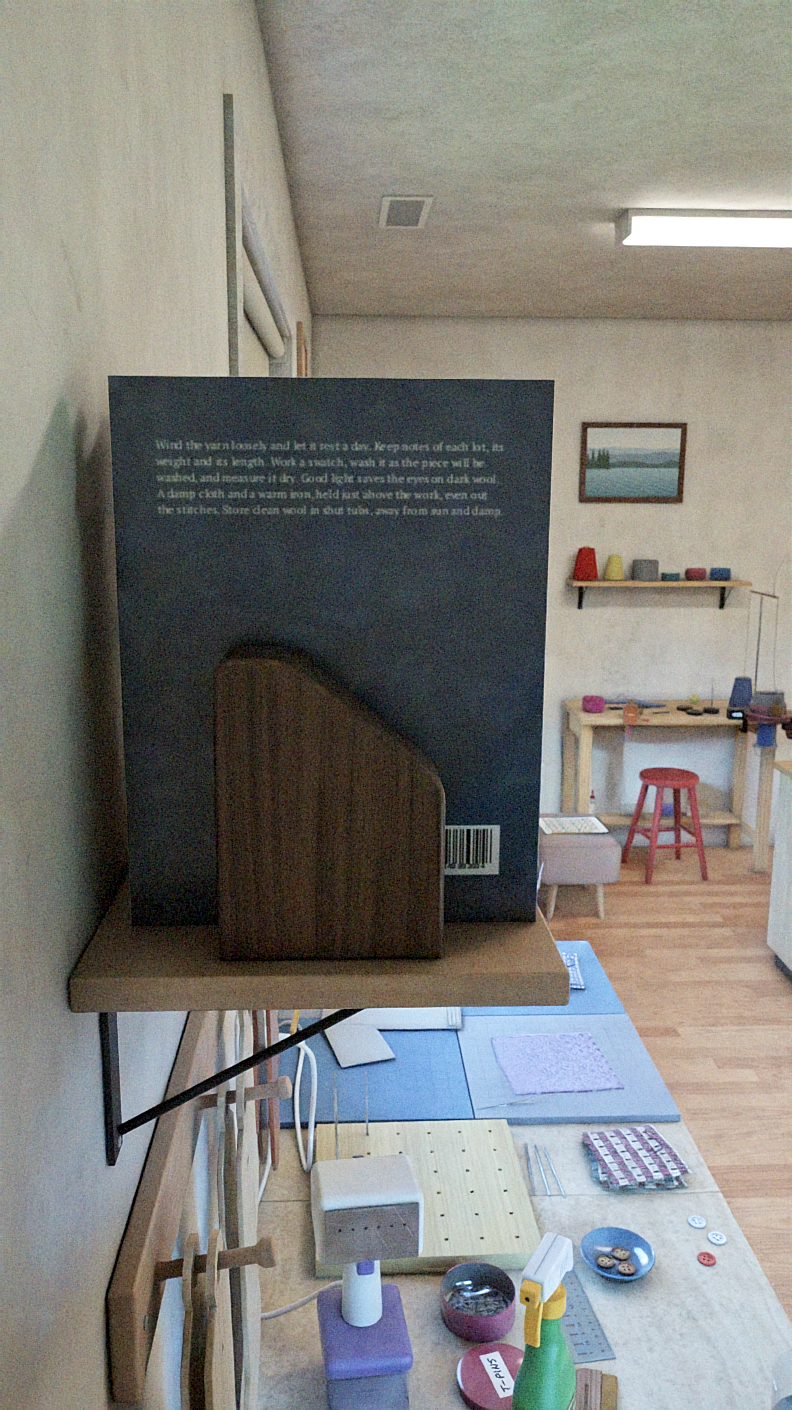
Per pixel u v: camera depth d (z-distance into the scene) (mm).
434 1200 1347
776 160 2400
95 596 564
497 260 3473
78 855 527
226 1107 831
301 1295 1217
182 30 879
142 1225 635
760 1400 1080
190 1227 907
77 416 527
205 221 1024
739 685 4723
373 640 536
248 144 1317
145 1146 702
